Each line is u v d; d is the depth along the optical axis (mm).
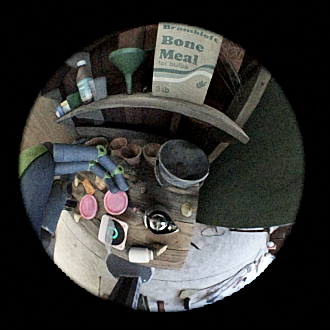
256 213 76
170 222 176
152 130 460
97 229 201
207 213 282
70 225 507
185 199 339
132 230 239
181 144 318
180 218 288
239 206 140
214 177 330
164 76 91
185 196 348
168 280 346
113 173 89
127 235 222
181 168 416
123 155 345
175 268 147
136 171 395
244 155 167
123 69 76
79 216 191
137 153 416
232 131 99
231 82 98
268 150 74
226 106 206
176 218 288
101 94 264
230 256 469
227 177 238
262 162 94
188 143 305
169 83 104
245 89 62
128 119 419
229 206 180
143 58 63
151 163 387
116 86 233
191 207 306
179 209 311
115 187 87
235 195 172
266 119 62
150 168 415
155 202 319
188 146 316
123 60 50
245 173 153
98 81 162
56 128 247
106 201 270
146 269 364
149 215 196
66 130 382
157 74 87
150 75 167
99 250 484
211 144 272
